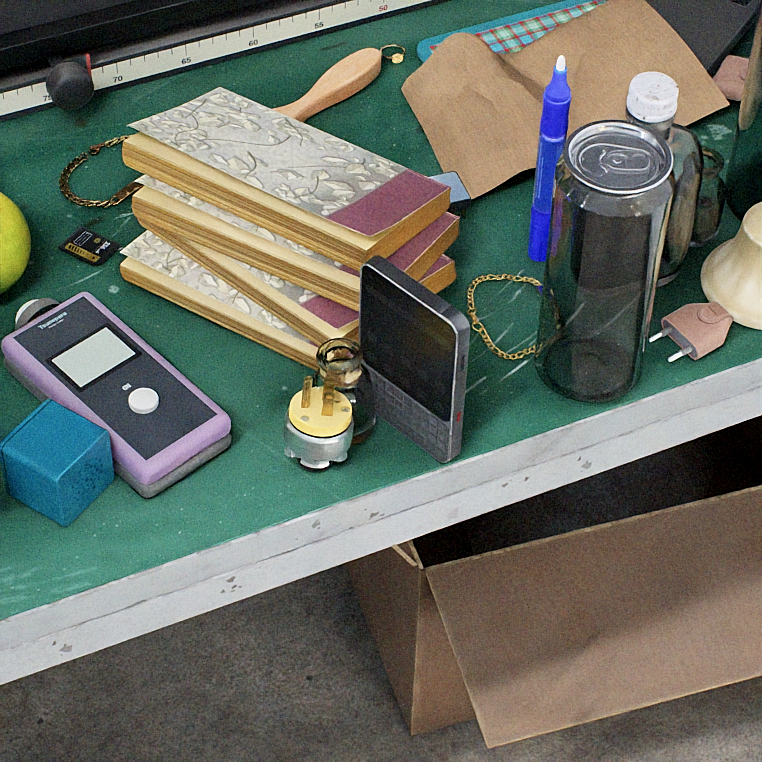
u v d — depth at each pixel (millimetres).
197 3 1370
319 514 1152
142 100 1387
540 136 1217
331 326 1171
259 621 2024
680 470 2158
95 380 1174
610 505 2124
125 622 1145
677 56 1390
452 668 1875
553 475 1230
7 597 1105
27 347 1190
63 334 1198
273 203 1170
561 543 1771
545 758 1925
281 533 1149
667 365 1232
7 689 1964
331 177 1206
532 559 1761
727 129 1381
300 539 1161
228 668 1986
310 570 1189
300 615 2030
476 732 1943
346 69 1390
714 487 2144
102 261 1277
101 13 1354
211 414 1159
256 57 1421
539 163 1231
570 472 1235
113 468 1153
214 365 1223
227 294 1227
